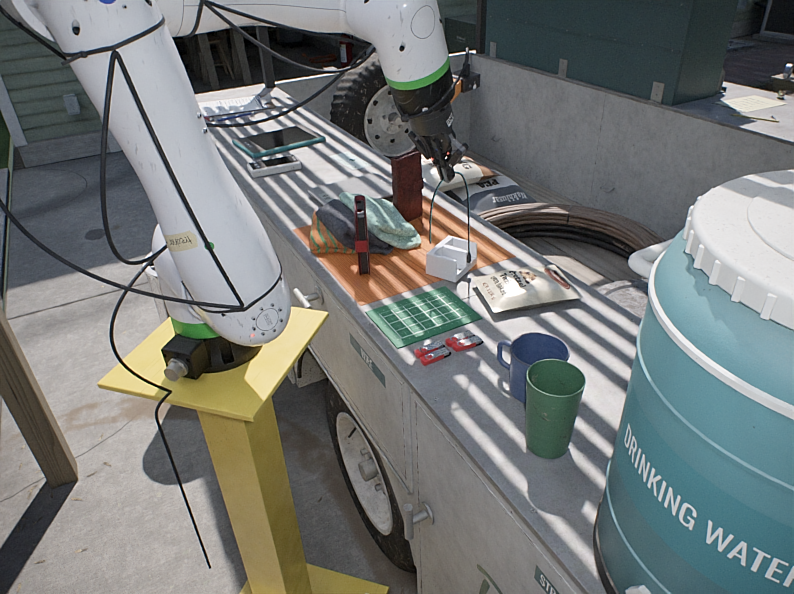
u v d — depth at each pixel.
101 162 0.593
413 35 0.838
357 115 2.821
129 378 1.000
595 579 0.680
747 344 0.414
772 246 0.437
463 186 2.747
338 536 1.866
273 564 1.332
